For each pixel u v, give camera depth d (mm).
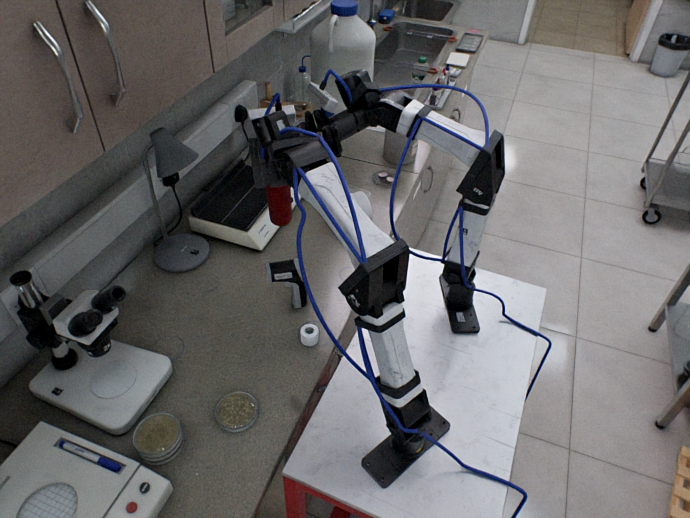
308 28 2214
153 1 857
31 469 986
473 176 1062
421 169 1891
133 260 1497
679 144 2785
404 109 1076
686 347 2213
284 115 922
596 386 2291
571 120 4089
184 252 1494
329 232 1615
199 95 1599
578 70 4801
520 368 1216
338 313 1373
